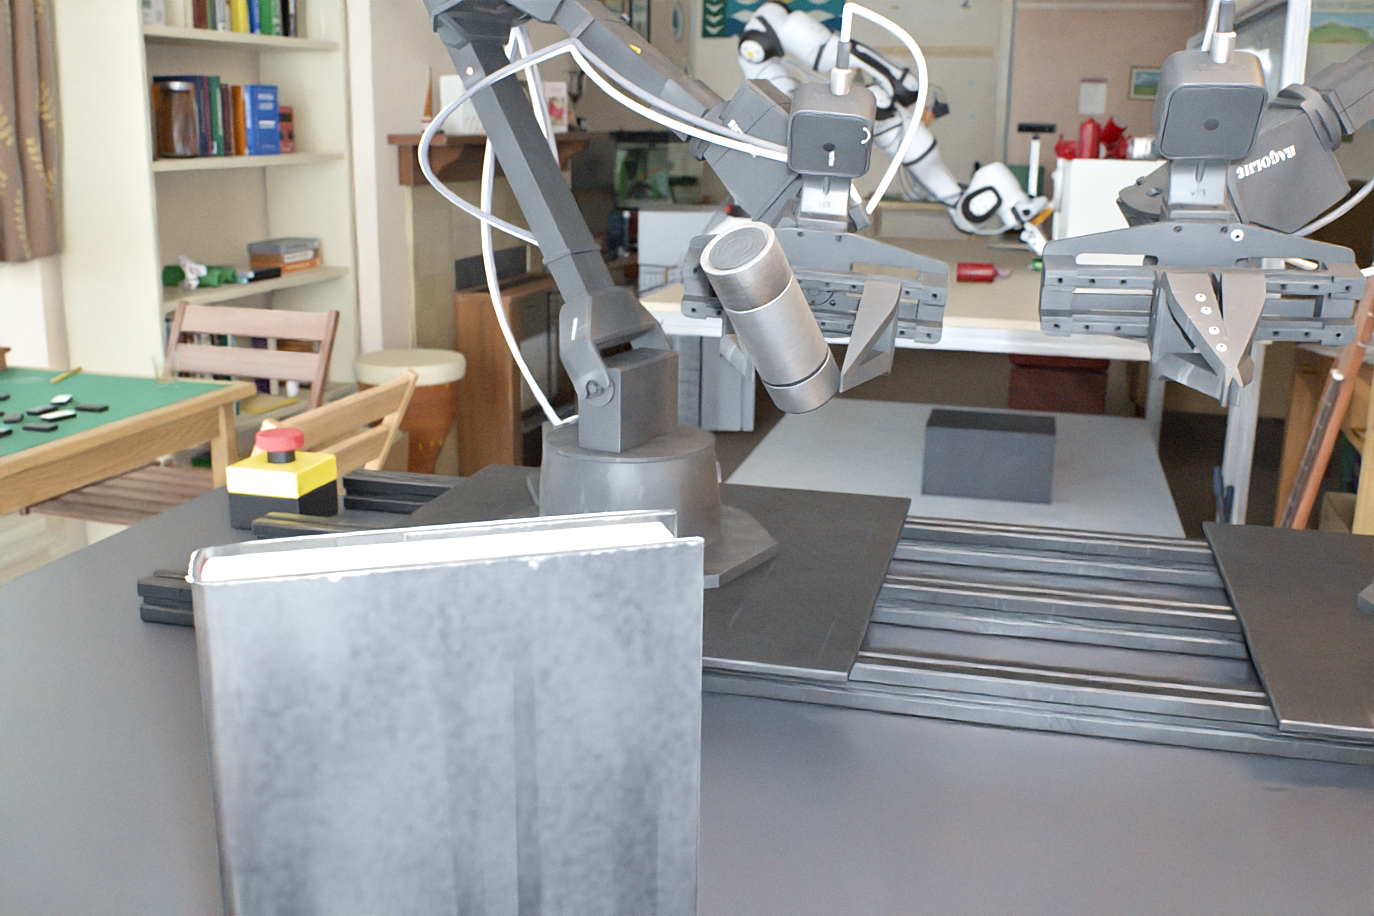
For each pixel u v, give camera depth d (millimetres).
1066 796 695
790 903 598
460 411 4326
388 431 2157
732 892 606
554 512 933
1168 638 883
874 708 793
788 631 821
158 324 3005
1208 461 4876
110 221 2979
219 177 3628
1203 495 4425
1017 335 2692
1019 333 2690
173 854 628
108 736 746
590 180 5686
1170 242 647
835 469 3776
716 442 5066
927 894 606
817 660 778
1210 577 1009
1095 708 763
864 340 688
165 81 3189
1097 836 656
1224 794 697
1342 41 6768
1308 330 634
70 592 971
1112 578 1030
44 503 2527
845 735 764
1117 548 1022
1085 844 648
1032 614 909
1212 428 5411
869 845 647
